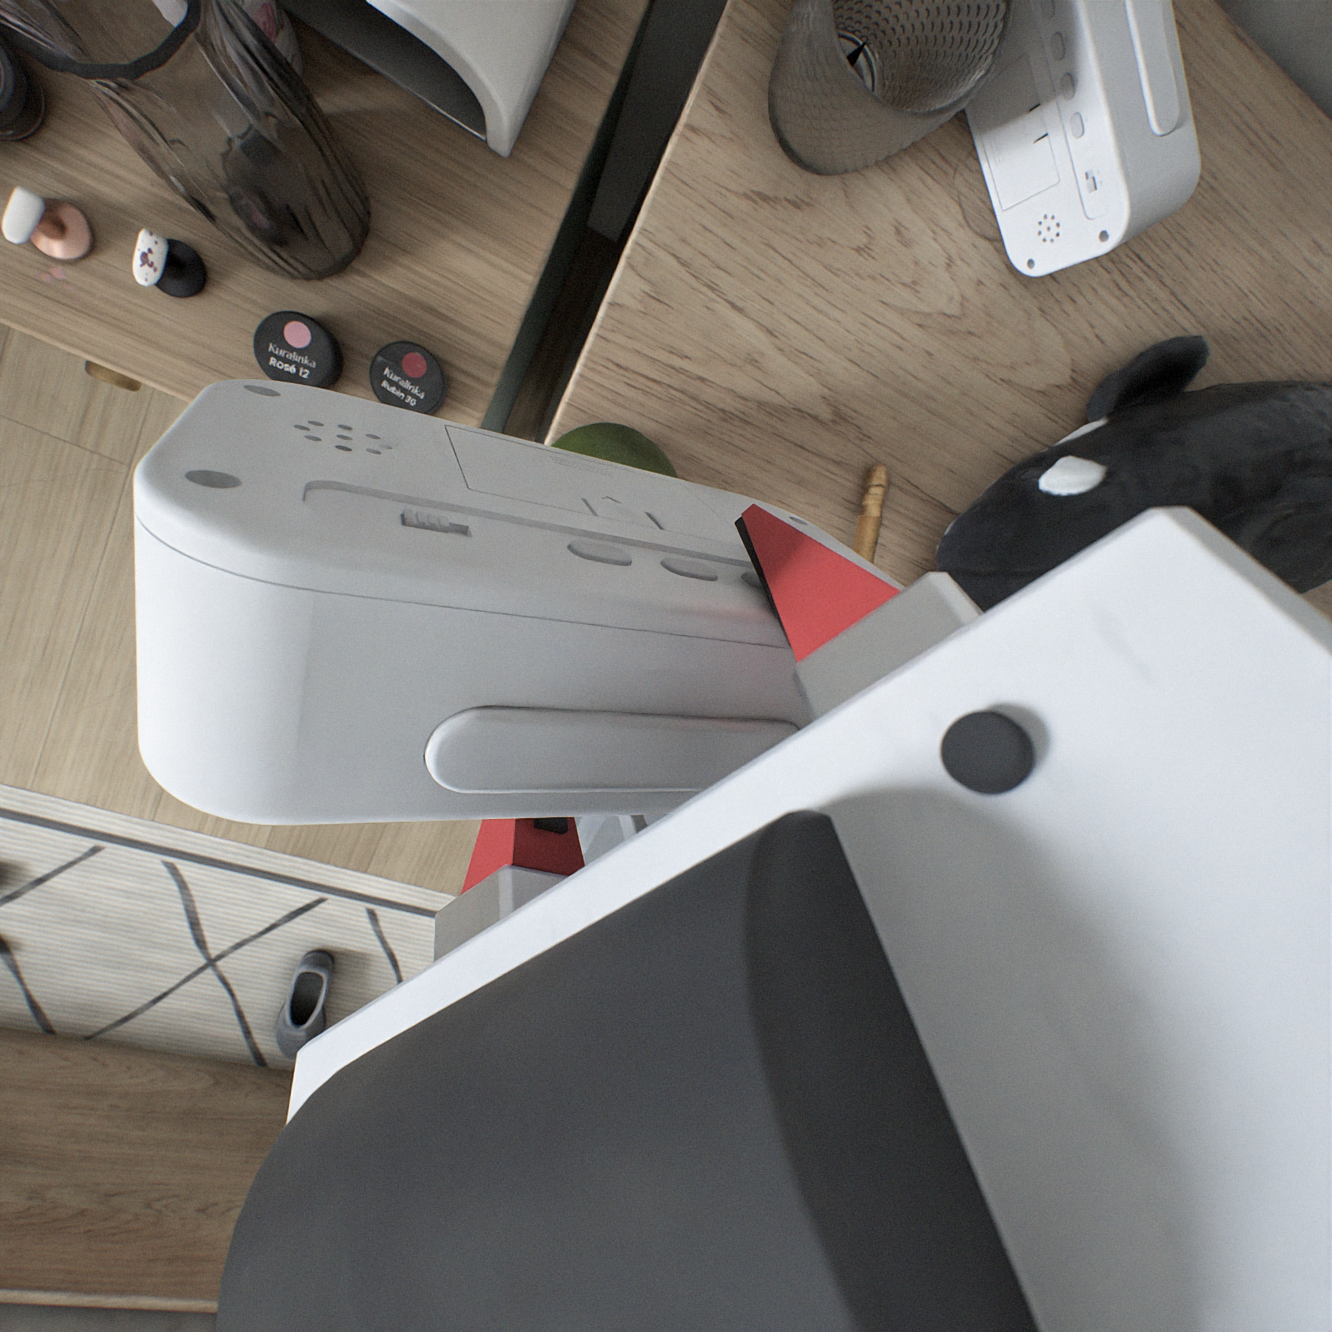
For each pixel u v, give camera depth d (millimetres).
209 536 66
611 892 68
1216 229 382
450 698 84
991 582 356
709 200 322
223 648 72
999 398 382
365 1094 60
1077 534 330
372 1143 53
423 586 74
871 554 369
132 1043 1286
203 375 382
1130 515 328
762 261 335
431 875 1328
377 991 1368
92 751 1132
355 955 1335
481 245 393
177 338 375
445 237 389
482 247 394
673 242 324
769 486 368
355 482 87
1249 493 323
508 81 324
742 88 312
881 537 390
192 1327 986
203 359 380
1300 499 322
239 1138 1220
